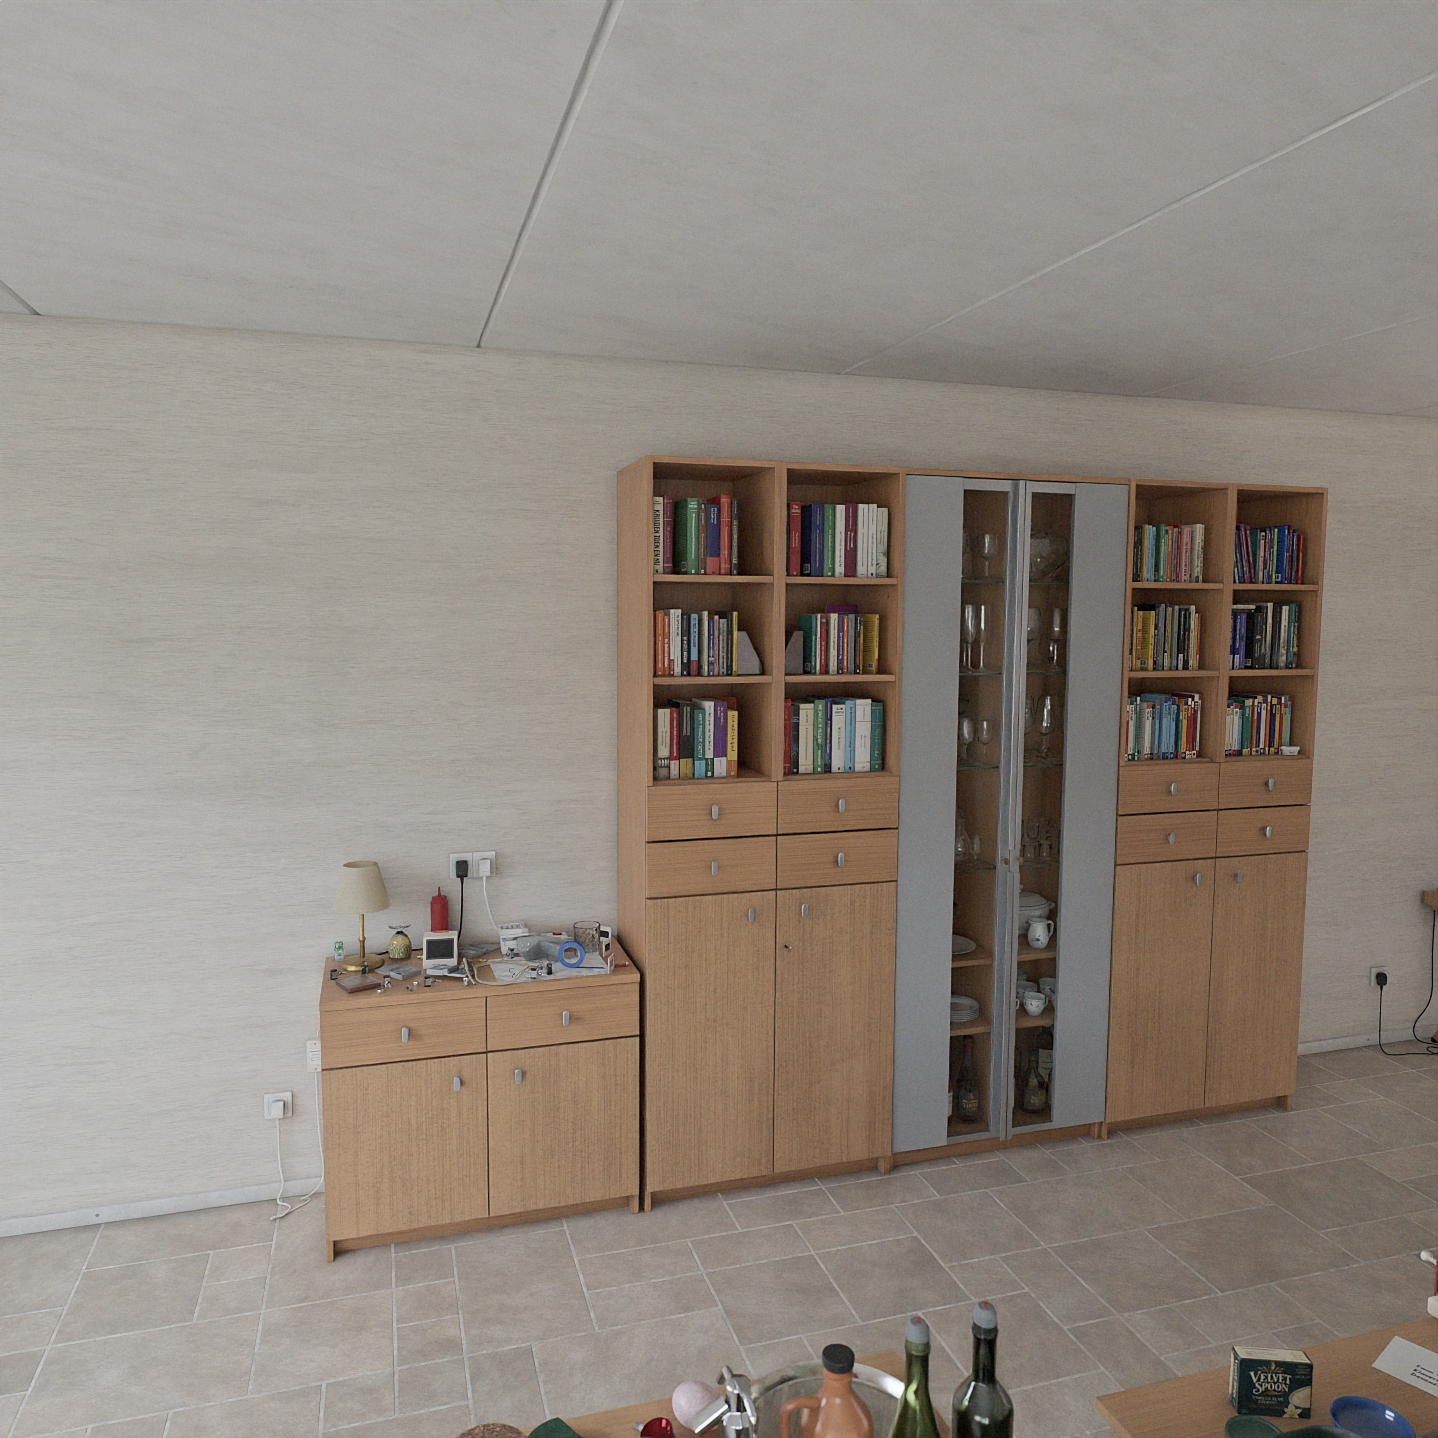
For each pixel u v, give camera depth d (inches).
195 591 127.61
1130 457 162.90
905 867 139.13
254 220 90.51
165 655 127.27
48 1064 127.36
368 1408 100.37
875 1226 130.53
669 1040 131.49
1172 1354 108.43
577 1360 106.97
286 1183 135.89
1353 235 92.40
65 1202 129.16
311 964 134.97
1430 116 70.18
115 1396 101.70
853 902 137.06
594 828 143.92
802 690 149.88
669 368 141.60
